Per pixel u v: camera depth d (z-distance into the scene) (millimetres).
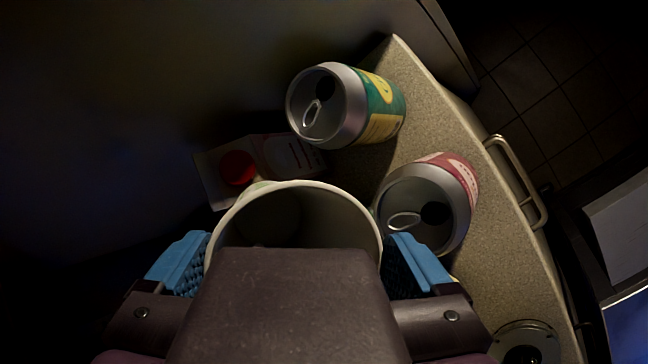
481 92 948
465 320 61
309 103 200
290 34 220
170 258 94
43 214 211
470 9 892
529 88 837
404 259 103
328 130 195
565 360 197
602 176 584
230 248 53
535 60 799
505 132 924
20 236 206
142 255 470
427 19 304
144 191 314
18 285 279
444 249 158
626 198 482
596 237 549
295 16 203
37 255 260
